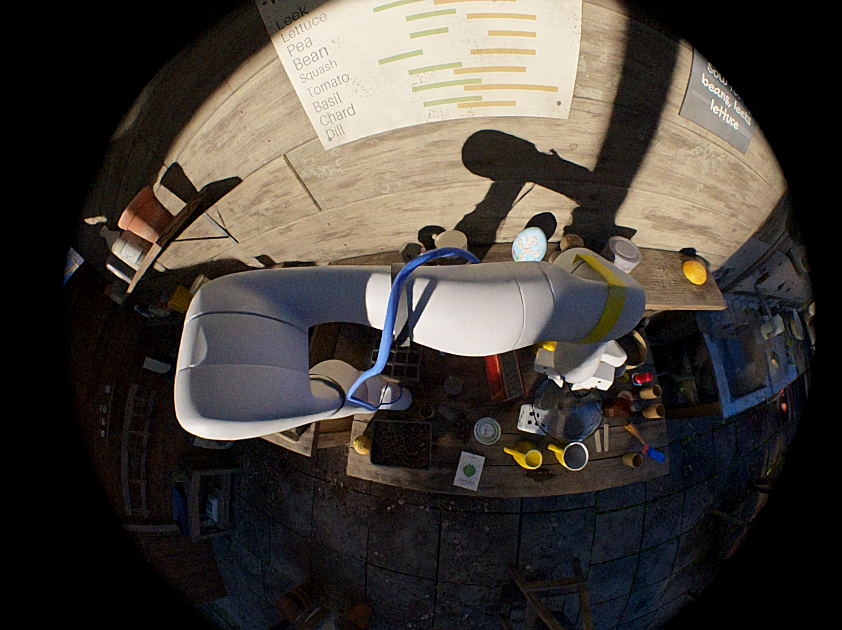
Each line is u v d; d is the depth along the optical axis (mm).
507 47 127
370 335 905
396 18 98
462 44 131
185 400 58
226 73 97
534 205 361
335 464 1375
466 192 355
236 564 890
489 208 384
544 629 356
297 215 400
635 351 649
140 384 817
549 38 103
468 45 132
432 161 301
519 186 329
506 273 122
